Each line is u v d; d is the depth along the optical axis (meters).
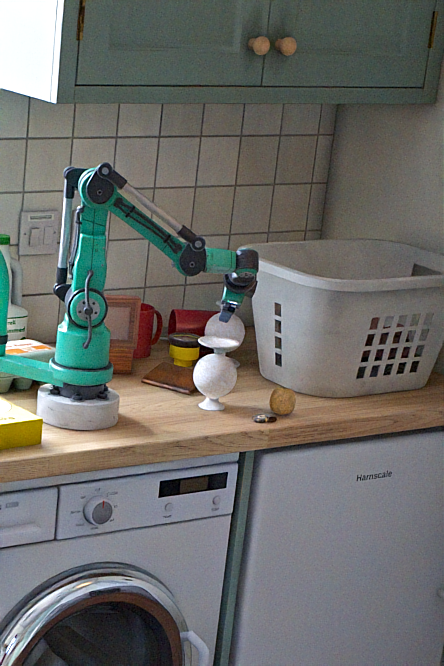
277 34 3.146
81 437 2.927
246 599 3.214
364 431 3.187
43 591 2.957
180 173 3.501
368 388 3.296
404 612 3.456
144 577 3.047
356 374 3.258
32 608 2.940
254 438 3.050
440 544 3.438
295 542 3.221
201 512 3.094
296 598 3.278
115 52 2.981
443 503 3.398
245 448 3.047
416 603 3.465
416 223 3.505
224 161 3.548
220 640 3.242
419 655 3.529
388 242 3.506
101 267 2.903
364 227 3.638
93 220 2.901
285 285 3.214
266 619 3.256
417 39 3.323
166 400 3.172
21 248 3.358
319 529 3.242
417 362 3.417
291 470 3.148
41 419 2.858
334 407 3.213
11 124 3.256
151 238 2.894
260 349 3.350
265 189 3.631
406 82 3.348
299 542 3.227
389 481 3.294
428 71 3.367
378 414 3.194
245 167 3.582
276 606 3.257
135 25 2.986
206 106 3.474
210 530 3.127
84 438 2.923
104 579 2.985
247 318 3.734
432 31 3.330
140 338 3.413
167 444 2.950
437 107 3.408
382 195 3.578
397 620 3.453
